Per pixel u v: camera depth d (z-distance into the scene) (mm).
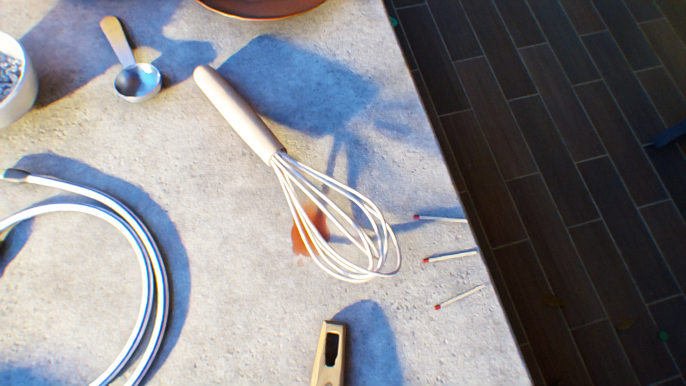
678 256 1335
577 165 1427
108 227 363
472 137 1442
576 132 1473
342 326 335
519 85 1528
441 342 345
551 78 1547
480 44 1584
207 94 394
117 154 387
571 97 1523
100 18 438
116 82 396
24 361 323
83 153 385
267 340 338
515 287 1271
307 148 399
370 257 309
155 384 323
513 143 1443
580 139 1464
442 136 1437
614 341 1232
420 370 337
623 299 1277
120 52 412
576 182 1405
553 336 1227
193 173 384
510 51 1580
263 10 430
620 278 1299
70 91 406
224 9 427
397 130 412
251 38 440
